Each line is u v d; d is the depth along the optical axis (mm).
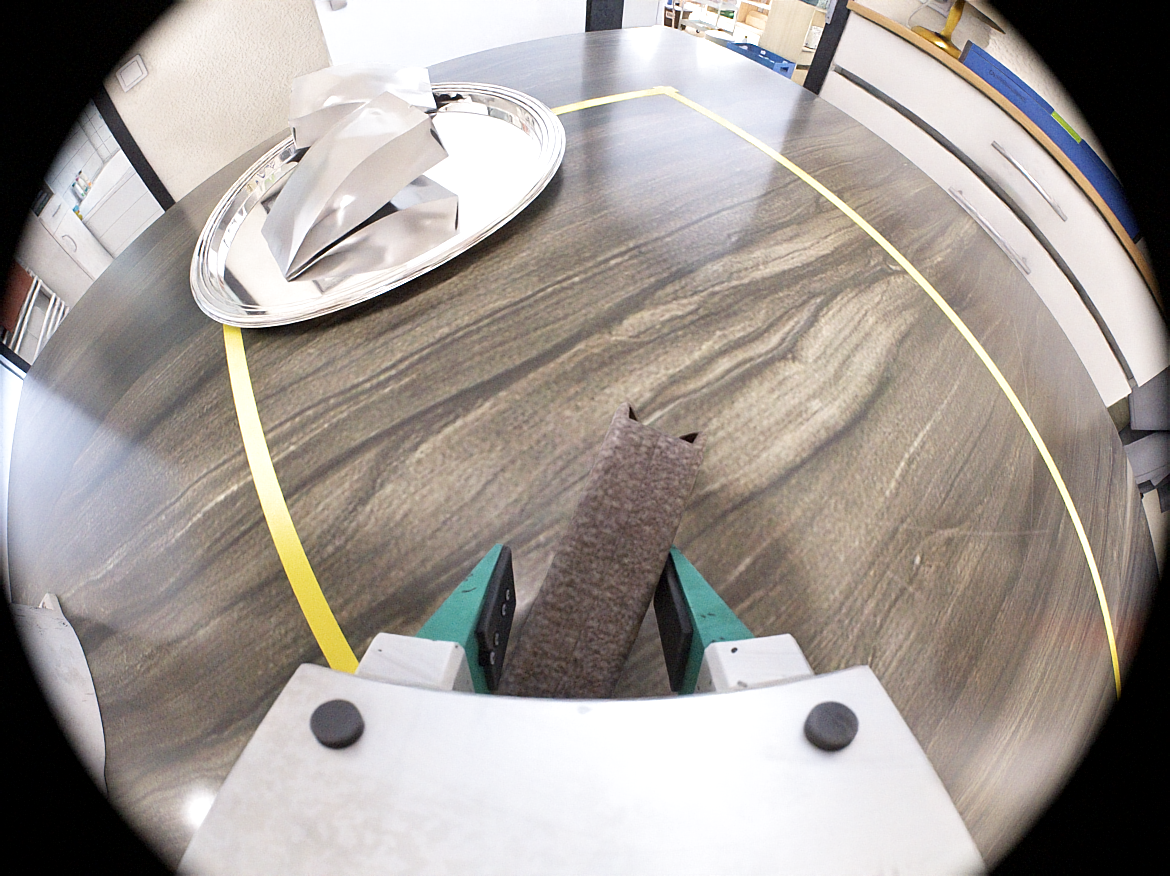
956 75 278
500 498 191
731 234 264
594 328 227
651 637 170
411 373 214
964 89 285
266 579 169
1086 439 222
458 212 263
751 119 349
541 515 189
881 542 186
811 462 202
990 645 159
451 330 225
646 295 238
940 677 155
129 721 116
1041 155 239
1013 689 144
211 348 220
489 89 320
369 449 197
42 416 192
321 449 196
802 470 200
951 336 246
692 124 331
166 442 192
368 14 576
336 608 167
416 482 192
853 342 234
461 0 689
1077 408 236
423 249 248
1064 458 211
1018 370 242
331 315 229
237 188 273
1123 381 259
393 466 195
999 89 232
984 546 184
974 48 215
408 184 278
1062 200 248
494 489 192
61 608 131
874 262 268
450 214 262
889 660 162
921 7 270
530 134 308
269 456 193
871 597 175
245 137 722
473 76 375
